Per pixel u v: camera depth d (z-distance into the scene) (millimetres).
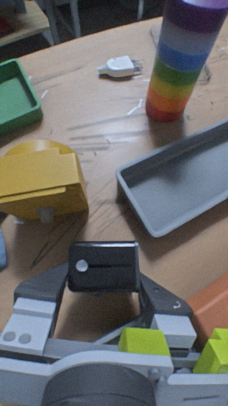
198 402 91
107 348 99
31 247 217
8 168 158
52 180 155
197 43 166
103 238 221
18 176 156
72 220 227
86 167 249
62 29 1665
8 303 197
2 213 229
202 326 150
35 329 98
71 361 80
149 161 234
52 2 1507
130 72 296
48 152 163
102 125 271
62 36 1627
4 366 80
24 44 1590
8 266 209
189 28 155
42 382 82
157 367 81
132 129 270
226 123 247
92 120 274
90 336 189
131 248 155
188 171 247
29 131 267
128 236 222
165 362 83
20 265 210
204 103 289
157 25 356
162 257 215
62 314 196
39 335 95
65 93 290
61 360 83
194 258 215
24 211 189
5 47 1580
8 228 223
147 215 227
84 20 1718
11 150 171
